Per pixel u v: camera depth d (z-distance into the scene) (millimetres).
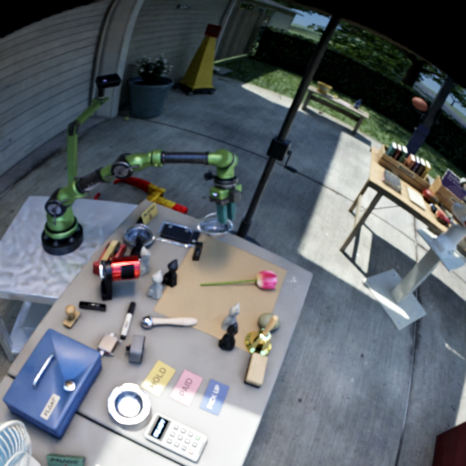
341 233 2673
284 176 2838
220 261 1353
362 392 2156
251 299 1313
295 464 1921
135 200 2398
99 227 1420
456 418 2259
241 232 2058
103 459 1034
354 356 2239
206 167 2685
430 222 1900
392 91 4084
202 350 1206
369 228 2802
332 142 3412
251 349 1225
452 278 2875
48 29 1107
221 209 1067
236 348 1231
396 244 2814
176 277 1238
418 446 2107
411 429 2139
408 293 2375
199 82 3164
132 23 1611
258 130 3146
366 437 2055
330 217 2727
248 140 3005
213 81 3684
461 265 1909
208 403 1144
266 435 1949
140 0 1163
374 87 4246
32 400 957
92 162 2514
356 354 2248
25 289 1262
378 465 2007
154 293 1225
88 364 1021
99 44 1860
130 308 1195
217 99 3370
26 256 1314
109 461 1035
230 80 3815
